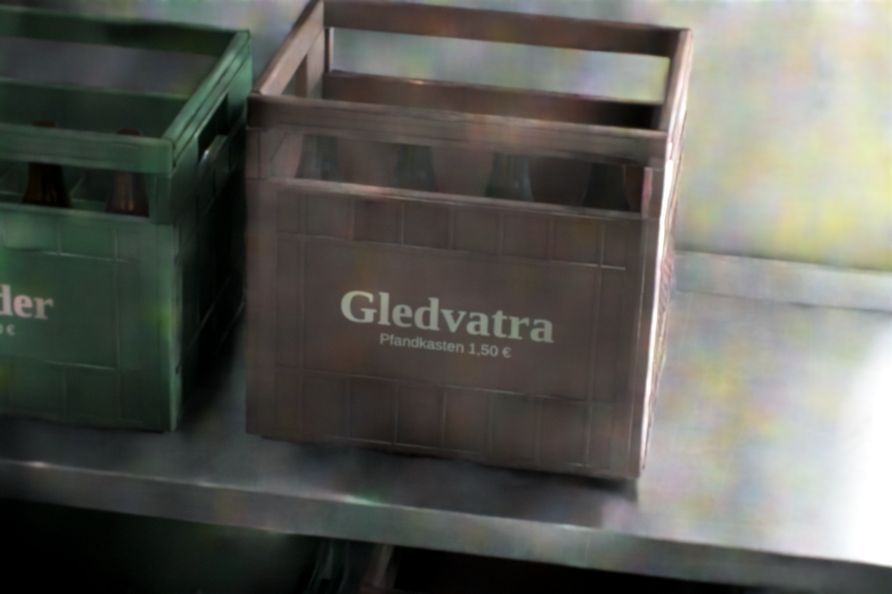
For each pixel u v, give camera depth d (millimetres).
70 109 2321
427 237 2011
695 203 2442
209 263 2192
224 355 2281
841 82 2361
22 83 2318
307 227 2025
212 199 2177
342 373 2081
